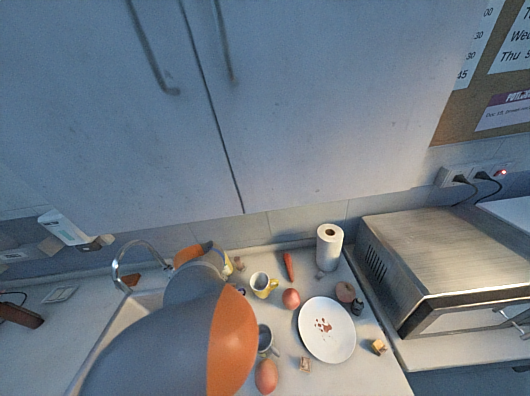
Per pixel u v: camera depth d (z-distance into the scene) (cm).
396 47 23.6
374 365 54.2
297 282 79.6
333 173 34.7
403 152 32.9
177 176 32.9
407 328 56.5
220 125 28.0
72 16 20.1
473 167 68.6
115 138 28.2
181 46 22.2
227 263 83.6
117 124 27.0
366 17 21.6
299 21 21.5
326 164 33.4
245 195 36.5
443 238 61.7
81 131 27.3
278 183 35.3
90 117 26.2
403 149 32.6
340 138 30.6
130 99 25.2
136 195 34.9
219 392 20.4
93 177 32.0
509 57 50.1
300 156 32.1
